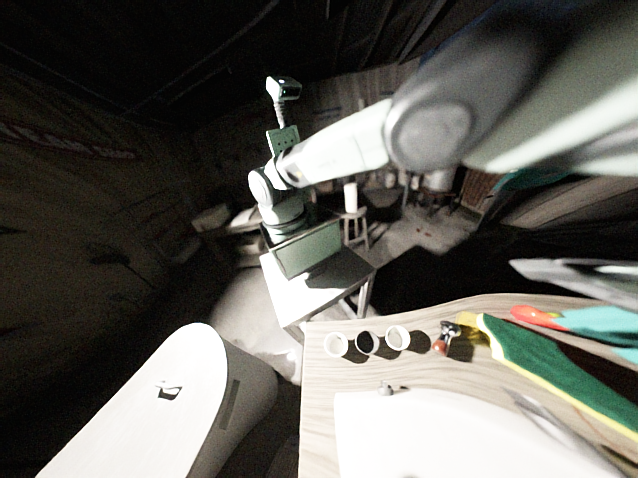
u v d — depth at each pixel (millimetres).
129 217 1521
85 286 1154
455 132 88
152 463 273
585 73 70
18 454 830
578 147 87
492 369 215
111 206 1353
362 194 3075
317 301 456
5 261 995
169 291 1810
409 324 334
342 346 340
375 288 1219
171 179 2315
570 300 276
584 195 962
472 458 145
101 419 357
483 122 79
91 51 1193
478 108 76
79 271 1141
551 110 77
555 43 63
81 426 806
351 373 281
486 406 181
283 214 382
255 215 1307
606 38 66
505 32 64
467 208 1744
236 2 990
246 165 3308
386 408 173
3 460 839
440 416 160
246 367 541
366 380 258
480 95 72
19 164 1084
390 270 1327
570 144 84
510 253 1004
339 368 299
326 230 436
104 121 1427
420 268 1235
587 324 173
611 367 218
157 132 1923
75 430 804
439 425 156
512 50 64
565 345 232
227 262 1668
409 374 238
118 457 297
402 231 1747
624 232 620
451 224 1576
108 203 1334
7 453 854
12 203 1036
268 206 379
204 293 1665
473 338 248
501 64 66
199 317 1356
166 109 1617
